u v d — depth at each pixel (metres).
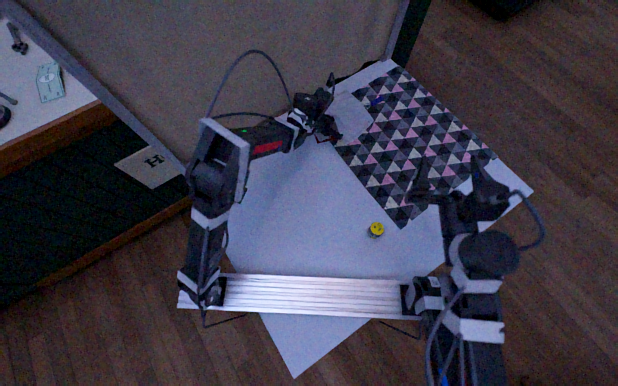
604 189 1.536
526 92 1.806
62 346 1.318
